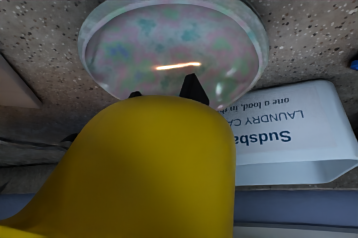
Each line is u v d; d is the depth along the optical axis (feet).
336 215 1.014
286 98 0.603
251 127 0.605
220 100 0.502
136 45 0.490
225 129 0.223
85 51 0.423
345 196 1.034
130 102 0.241
